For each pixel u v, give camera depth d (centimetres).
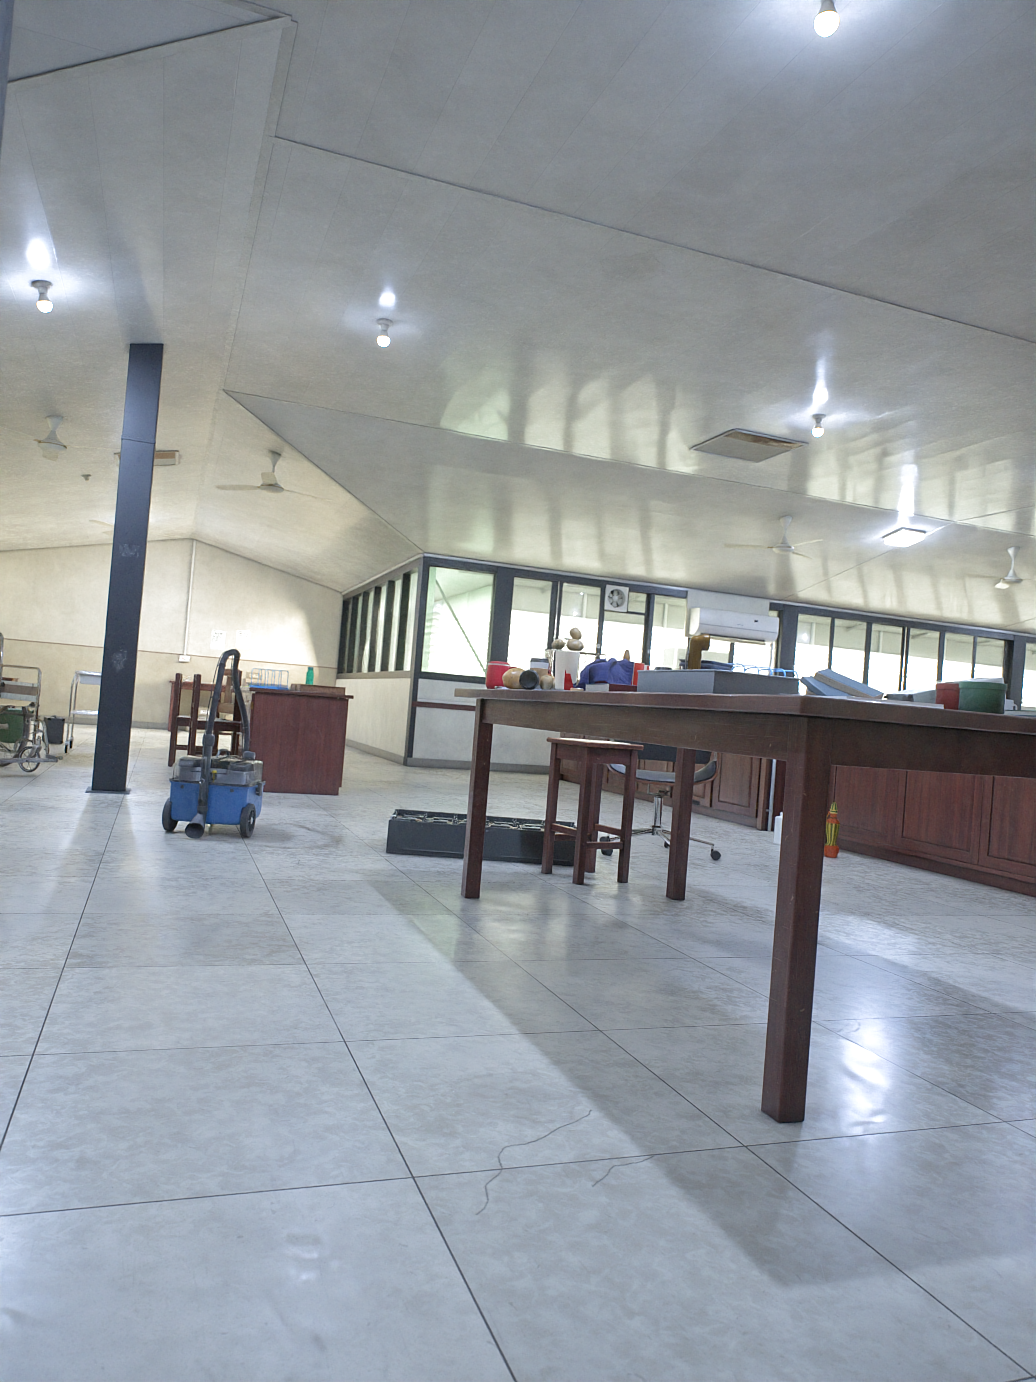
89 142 385.7
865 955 325.7
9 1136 152.1
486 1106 177.9
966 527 1000.2
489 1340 112.2
